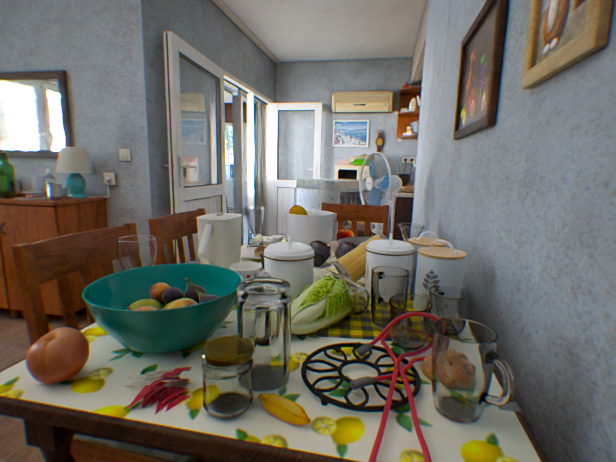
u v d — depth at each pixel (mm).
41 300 828
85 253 981
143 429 458
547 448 527
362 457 419
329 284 758
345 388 550
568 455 471
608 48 437
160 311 550
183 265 813
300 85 5064
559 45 551
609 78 432
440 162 1704
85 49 2447
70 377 547
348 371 597
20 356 2020
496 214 827
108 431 470
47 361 515
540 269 585
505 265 748
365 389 527
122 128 2488
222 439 441
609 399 397
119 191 2576
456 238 1245
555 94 569
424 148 2443
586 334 447
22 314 2578
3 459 1317
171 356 630
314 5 3292
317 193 3707
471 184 1078
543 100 612
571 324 483
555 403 512
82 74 2482
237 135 4450
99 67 2448
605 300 414
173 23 2675
